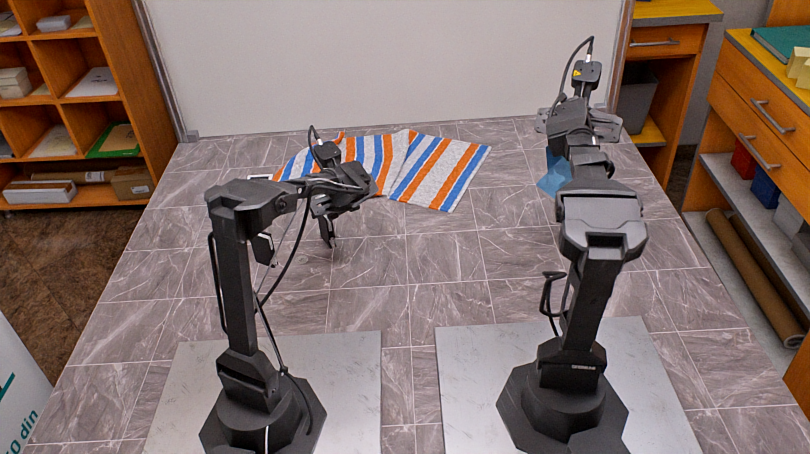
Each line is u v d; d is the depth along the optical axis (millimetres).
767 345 1930
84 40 2633
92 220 2873
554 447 963
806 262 1791
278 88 1770
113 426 1070
